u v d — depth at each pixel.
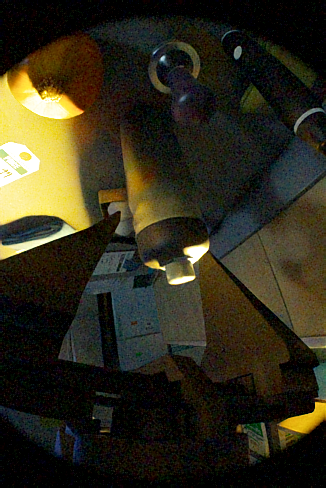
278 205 0.389
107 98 0.224
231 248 0.559
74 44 0.128
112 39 0.167
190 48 0.180
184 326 1.052
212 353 0.109
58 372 0.056
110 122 0.254
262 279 0.479
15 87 0.142
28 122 0.225
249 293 0.106
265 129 0.310
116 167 0.329
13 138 0.238
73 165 0.306
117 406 0.069
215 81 0.227
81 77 0.147
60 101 0.160
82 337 3.068
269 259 0.457
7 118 0.212
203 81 0.225
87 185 0.353
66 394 0.057
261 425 0.662
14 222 0.399
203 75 0.219
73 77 0.144
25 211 0.377
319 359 4.390
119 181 0.361
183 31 0.170
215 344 0.109
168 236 0.168
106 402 0.069
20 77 0.133
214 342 0.110
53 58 0.127
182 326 1.082
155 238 0.172
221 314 0.111
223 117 0.278
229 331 0.104
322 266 0.333
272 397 0.071
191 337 0.971
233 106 0.264
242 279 0.559
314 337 0.349
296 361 0.074
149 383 0.068
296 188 0.345
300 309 0.384
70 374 0.058
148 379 0.069
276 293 0.439
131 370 3.296
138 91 0.224
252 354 0.089
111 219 0.099
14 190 0.321
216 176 0.401
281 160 0.367
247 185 0.450
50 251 0.056
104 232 0.083
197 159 0.349
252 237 0.499
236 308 0.104
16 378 0.053
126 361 3.105
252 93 0.224
